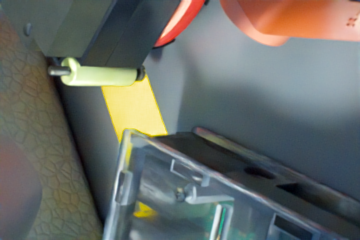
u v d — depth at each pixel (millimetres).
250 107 254
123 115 298
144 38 260
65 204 298
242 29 205
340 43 229
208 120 267
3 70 313
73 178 306
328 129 233
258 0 194
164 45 275
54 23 242
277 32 198
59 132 313
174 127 279
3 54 316
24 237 158
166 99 282
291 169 238
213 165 234
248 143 255
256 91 252
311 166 237
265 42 207
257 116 252
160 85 284
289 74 243
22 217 158
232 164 239
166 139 250
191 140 255
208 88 267
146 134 252
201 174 223
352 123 227
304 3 192
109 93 303
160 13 255
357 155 226
